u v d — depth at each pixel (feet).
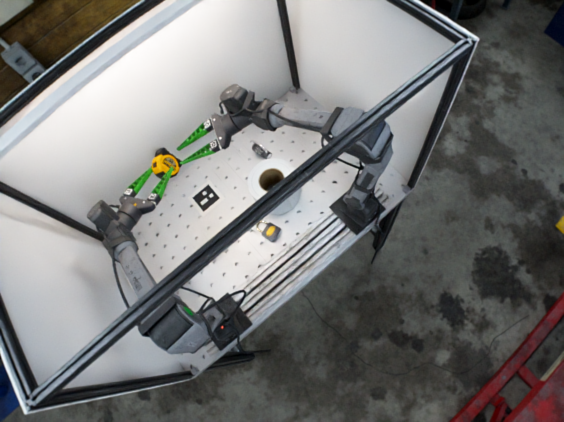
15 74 3.644
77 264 2.927
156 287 1.513
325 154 1.633
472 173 6.215
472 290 5.547
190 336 2.040
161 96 3.054
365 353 5.471
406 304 5.635
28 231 2.505
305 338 5.676
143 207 2.816
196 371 3.278
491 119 6.531
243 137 4.148
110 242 2.368
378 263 5.921
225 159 4.080
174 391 5.636
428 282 5.700
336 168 3.855
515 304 5.358
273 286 3.423
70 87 1.968
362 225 3.483
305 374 5.485
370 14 2.308
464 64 1.894
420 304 5.602
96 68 1.986
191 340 2.078
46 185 2.830
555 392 3.476
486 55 7.074
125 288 3.551
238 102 2.684
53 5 3.408
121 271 3.786
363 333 5.580
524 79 6.752
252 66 3.547
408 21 2.070
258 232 3.730
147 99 2.969
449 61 1.712
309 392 5.382
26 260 2.228
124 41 2.033
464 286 5.589
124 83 2.678
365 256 5.991
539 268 5.481
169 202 3.995
